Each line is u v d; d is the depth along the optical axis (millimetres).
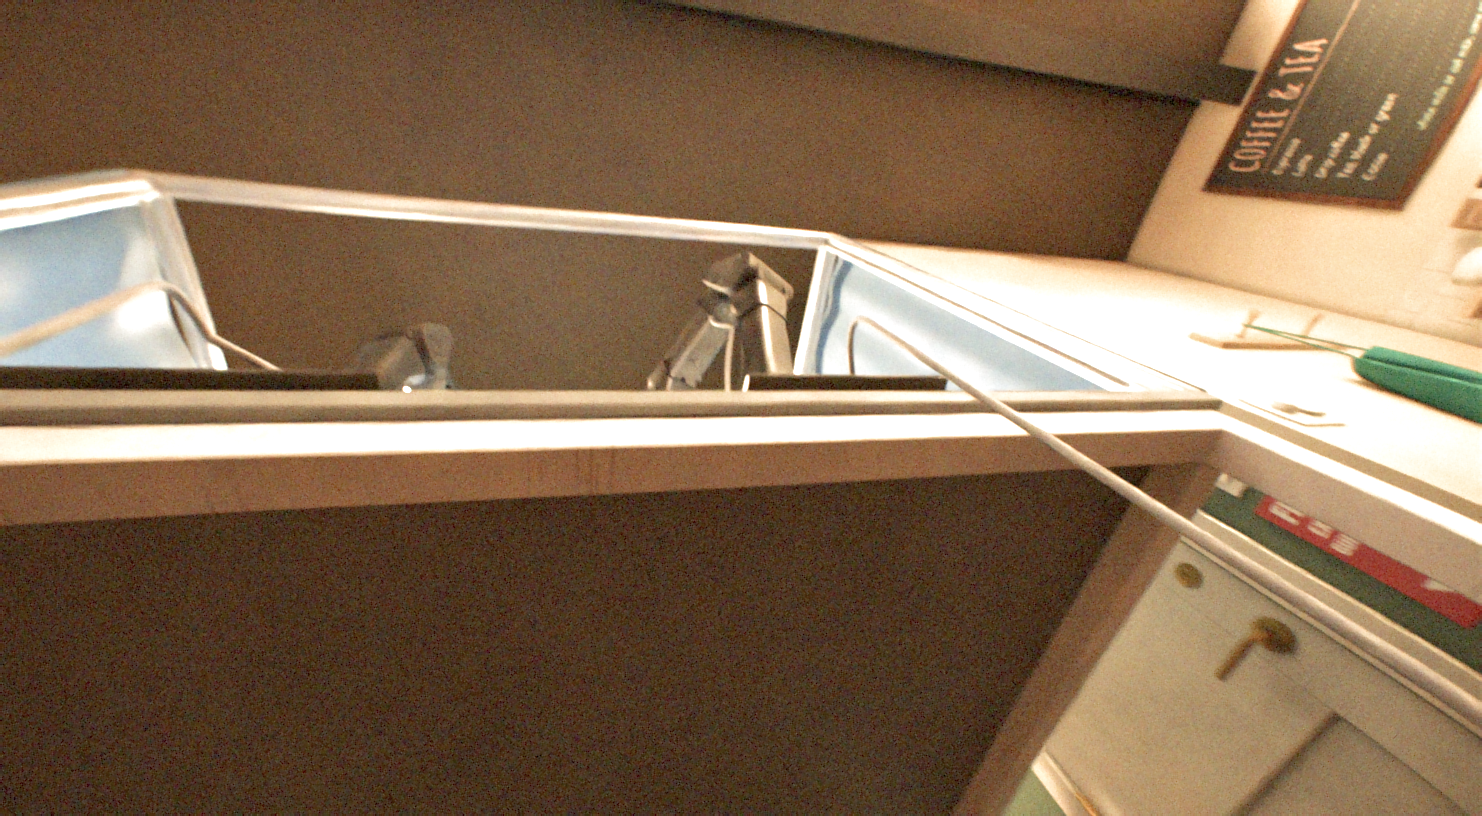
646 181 2292
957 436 409
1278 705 1086
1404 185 2131
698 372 837
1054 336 668
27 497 267
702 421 379
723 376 2818
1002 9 2336
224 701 395
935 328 949
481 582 404
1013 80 2488
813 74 2263
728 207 2429
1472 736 859
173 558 336
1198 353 1481
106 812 414
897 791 744
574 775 542
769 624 510
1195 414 510
